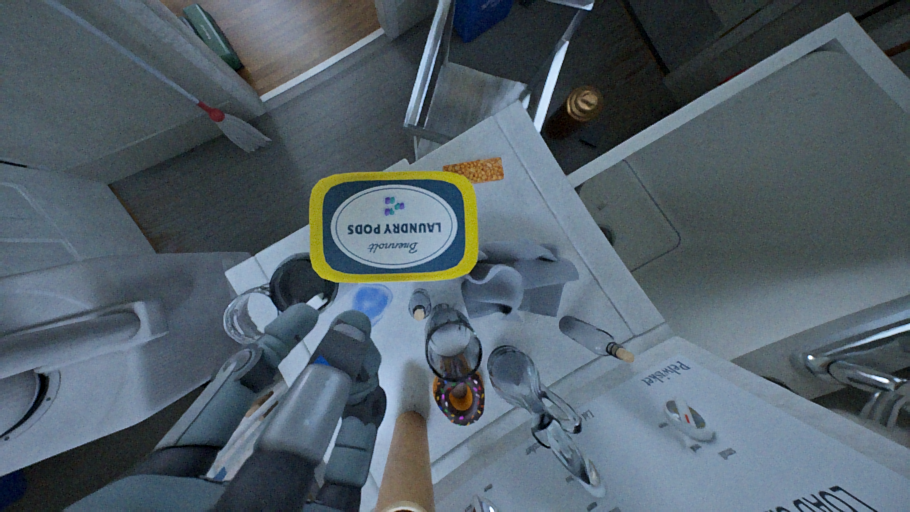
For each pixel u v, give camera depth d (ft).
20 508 2.446
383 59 4.412
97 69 3.051
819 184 1.744
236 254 2.087
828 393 1.477
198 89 3.599
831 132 1.624
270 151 4.332
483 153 1.263
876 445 0.860
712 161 2.029
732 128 1.868
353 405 0.433
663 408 1.013
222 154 4.326
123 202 4.270
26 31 2.695
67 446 1.315
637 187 2.517
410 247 0.685
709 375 1.073
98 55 2.961
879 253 1.674
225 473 0.910
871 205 1.673
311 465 0.221
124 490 0.218
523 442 1.149
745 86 1.487
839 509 0.800
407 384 1.210
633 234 2.508
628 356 0.894
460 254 0.685
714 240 2.279
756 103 1.745
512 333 1.222
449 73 3.870
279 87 4.372
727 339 1.521
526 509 0.990
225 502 0.187
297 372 1.218
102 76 3.114
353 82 4.392
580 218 1.256
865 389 1.298
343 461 0.370
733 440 0.927
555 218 1.274
